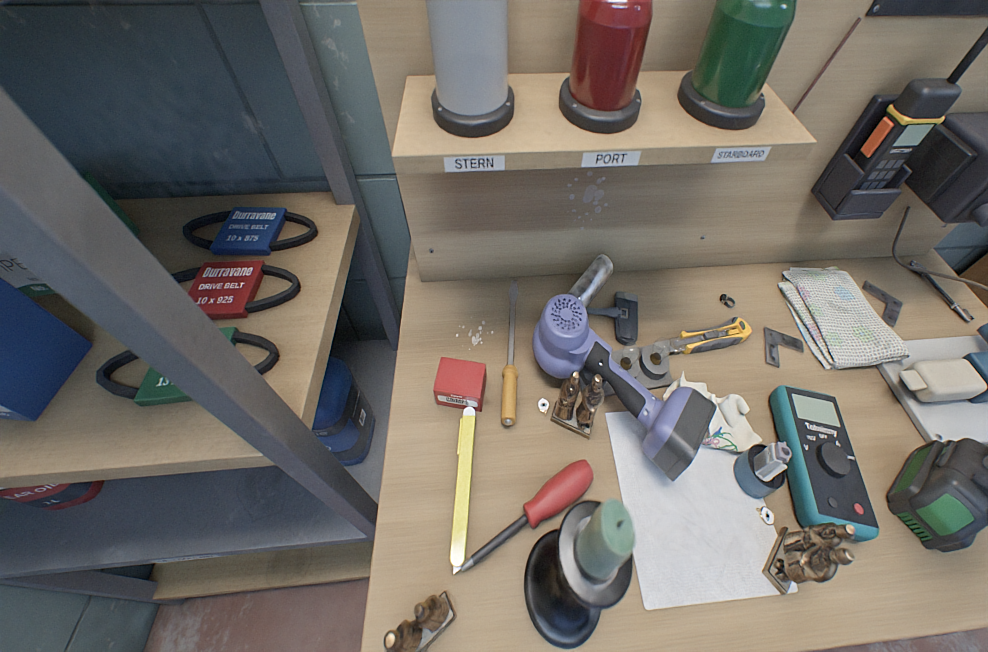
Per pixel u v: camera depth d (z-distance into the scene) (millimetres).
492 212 527
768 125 357
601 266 566
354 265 802
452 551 400
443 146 326
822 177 526
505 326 572
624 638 375
